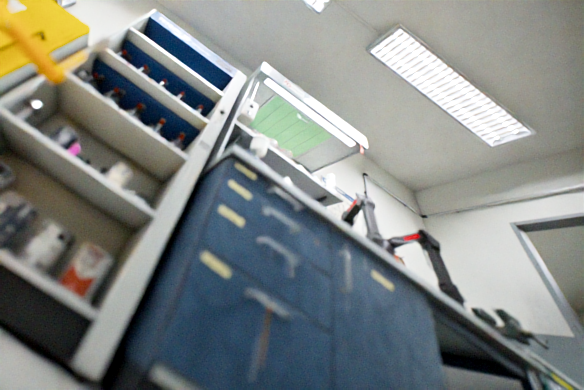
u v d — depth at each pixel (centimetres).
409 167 276.0
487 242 212.7
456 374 145.3
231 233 86.7
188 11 264.6
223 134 147.0
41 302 73.1
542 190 203.7
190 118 147.0
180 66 163.2
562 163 203.3
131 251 97.7
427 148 253.6
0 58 96.3
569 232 249.2
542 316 167.3
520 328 117.2
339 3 203.8
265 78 180.7
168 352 60.9
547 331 162.2
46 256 89.5
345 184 239.3
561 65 175.0
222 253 81.1
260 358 69.2
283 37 241.3
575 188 187.6
